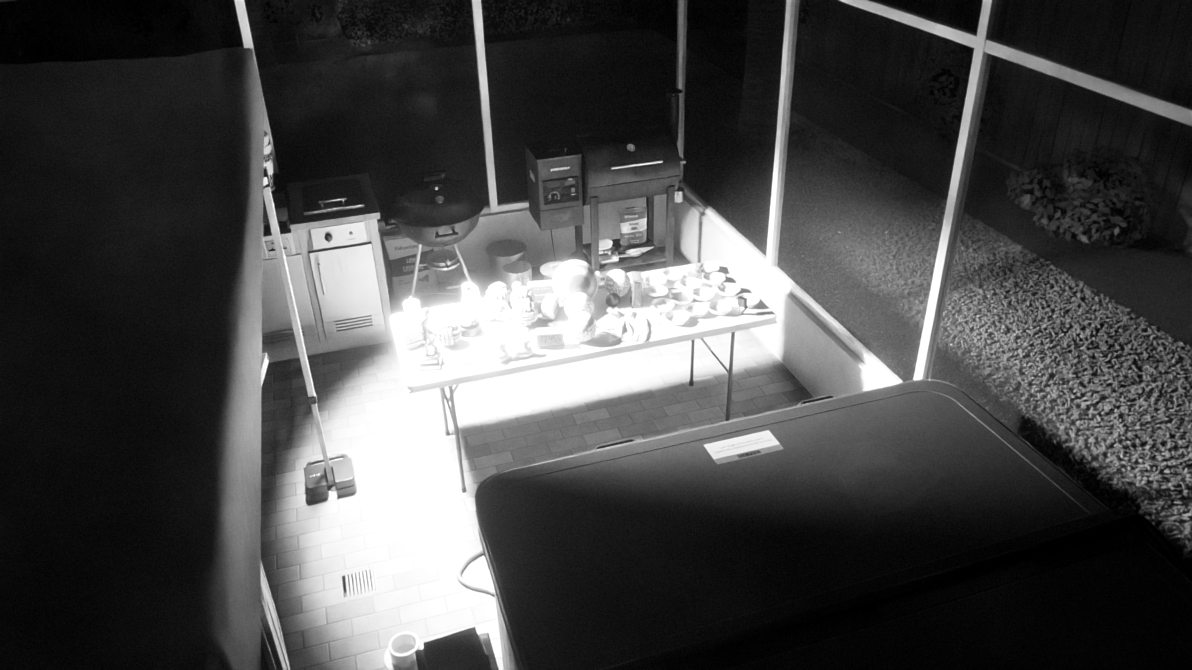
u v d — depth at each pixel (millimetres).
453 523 4295
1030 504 2930
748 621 2536
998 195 7589
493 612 3818
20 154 2114
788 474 3107
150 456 1267
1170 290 6103
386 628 3752
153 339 1553
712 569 2722
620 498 3023
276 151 8900
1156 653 2412
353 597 3903
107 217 1959
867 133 9017
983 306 5987
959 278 6313
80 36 12096
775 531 2860
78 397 1359
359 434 4913
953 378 5228
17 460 1207
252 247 2162
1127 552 2728
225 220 2035
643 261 6123
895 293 6145
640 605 2604
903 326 5760
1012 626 2502
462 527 4270
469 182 8078
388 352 5637
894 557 2741
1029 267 6431
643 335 4294
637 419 4983
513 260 6160
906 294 6111
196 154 2371
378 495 4478
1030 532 2814
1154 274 6310
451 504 4411
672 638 2491
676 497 3019
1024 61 3189
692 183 7953
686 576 2700
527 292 4496
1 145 2157
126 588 1049
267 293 5315
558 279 4473
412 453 4762
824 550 2778
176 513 1175
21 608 1022
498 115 9748
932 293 3945
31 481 1181
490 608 3838
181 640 1001
